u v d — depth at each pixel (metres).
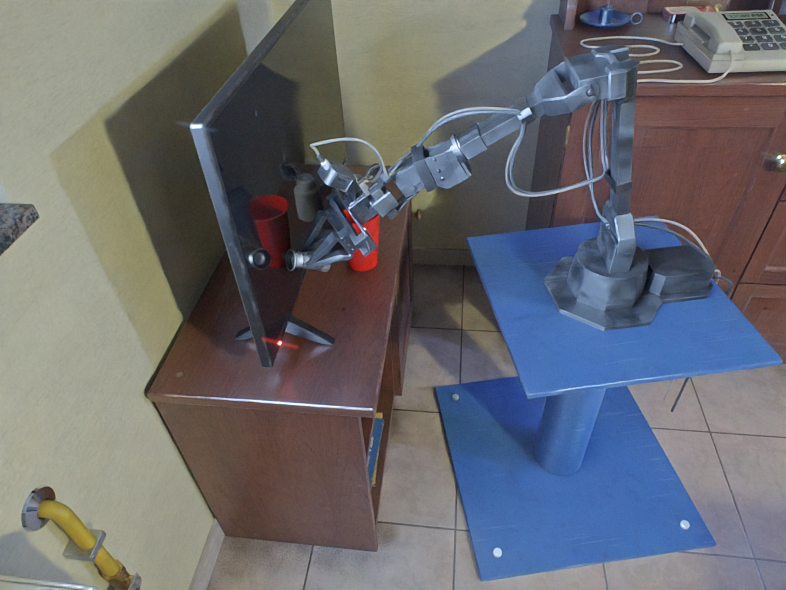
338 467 1.072
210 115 0.673
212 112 0.679
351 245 0.907
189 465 1.140
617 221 0.930
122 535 0.945
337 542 1.294
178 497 1.136
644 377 0.912
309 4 1.060
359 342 1.037
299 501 1.183
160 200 1.019
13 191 0.683
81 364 0.822
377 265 1.202
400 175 0.896
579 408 1.222
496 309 1.048
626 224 0.928
